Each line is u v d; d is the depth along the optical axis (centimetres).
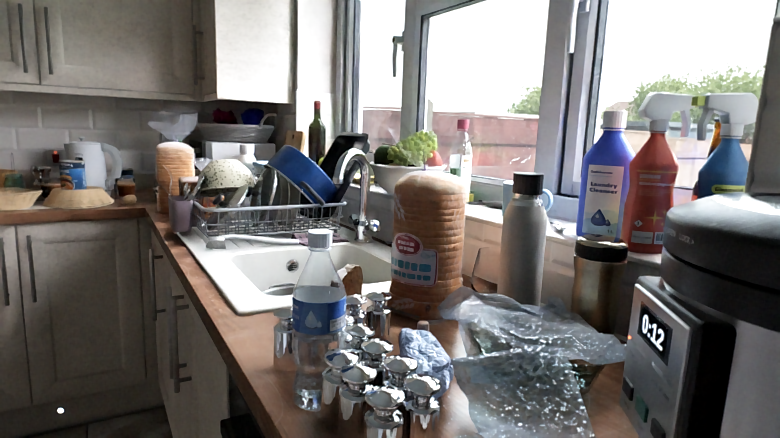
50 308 189.9
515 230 87.0
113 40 207.6
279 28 208.1
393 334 83.3
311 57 214.0
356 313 74.9
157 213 186.2
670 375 41.3
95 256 194.7
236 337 79.9
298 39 209.9
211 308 92.1
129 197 202.1
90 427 204.5
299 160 148.7
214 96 206.6
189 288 107.4
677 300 43.1
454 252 89.3
